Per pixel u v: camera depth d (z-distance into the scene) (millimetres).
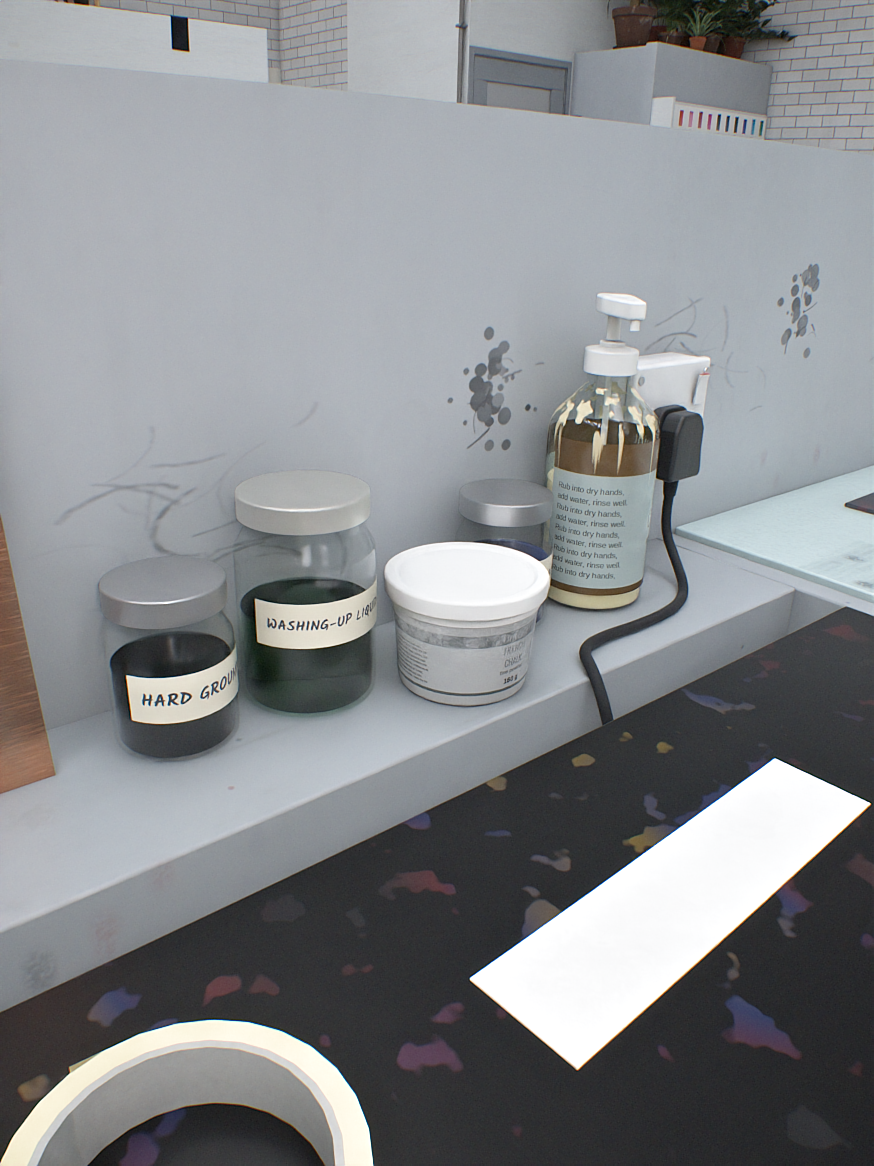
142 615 407
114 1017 298
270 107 435
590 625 595
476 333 563
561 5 6908
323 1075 253
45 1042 287
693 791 423
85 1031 292
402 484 564
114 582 424
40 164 380
